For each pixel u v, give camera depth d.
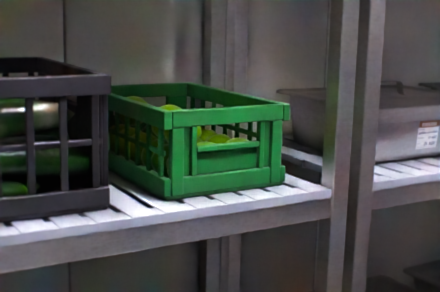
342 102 0.991
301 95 1.253
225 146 0.955
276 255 1.504
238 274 1.403
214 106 1.168
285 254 1.517
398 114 1.161
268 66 1.403
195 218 0.901
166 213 0.876
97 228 0.829
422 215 1.730
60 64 0.979
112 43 1.220
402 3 1.564
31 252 0.792
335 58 0.984
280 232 1.498
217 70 1.291
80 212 0.861
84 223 0.822
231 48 1.310
